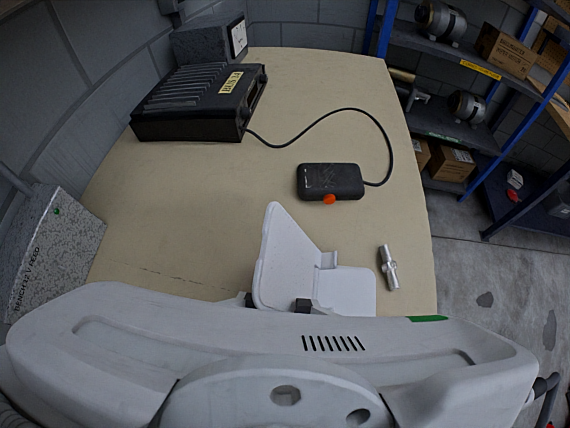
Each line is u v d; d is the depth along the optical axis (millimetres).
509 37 504
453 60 627
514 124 1110
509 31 635
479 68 610
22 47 123
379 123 380
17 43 112
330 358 66
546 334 874
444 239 1246
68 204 208
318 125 379
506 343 56
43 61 168
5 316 112
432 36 659
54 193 185
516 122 1090
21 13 92
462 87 1053
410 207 300
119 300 77
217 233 282
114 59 310
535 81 742
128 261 261
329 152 347
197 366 55
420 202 304
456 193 1304
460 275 1132
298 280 164
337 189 283
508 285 1076
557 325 884
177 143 365
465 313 1024
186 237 279
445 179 1295
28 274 150
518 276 1097
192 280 252
